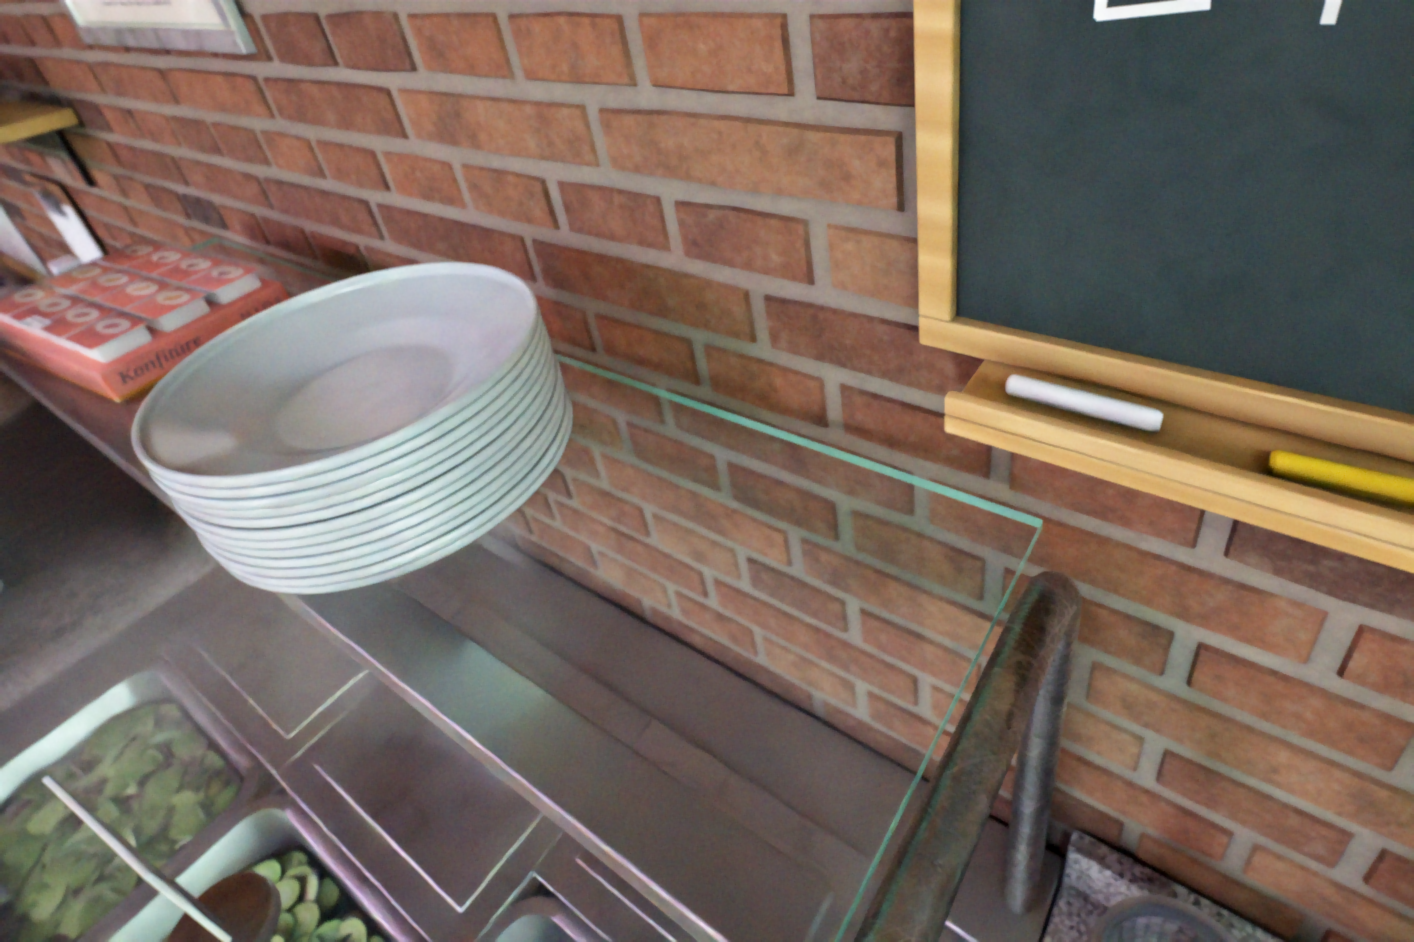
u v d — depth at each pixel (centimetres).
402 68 64.7
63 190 151.9
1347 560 39.7
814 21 41.1
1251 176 32.0
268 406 47.2
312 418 46.3
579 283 66.3
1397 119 28.4
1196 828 57.5
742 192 50.8
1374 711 43.8
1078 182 36.2
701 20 45.1
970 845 32.1
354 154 77.2
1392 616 40.3
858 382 53.8
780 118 46.0
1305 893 54.6
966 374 47.4
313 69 73.9
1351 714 44.5
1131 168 34.6
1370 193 30.0
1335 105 29.2
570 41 52.0
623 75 50.8
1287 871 54.4
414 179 73.3
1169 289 36.4
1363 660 42.2
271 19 72.9
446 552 42.6
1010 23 34.3
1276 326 34.5
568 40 52.0
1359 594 40.3
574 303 69.2
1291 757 48.7
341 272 95.5
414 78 65.2
